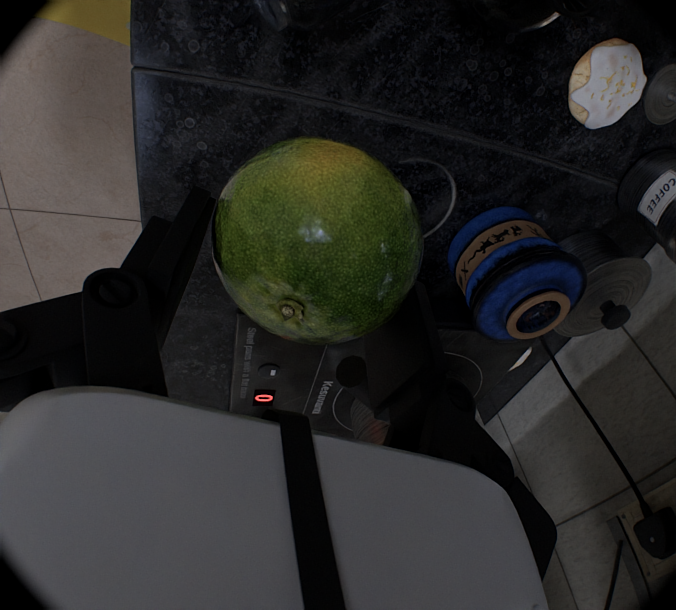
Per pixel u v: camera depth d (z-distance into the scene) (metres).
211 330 0.427
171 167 0.288
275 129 0.281
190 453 0.050
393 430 0.112
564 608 0.489
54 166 1.021
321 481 0.057
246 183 0.093
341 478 0.059
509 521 0.071
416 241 0.102
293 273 0.090
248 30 0.230
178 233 0.085
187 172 0.293
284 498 0.052
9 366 0.055
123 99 0.935
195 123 0.268
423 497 0.064
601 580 0.442
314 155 0.091
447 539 0.060
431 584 0.052
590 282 0.360
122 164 1.061
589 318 0.399
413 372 0.106
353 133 0.292
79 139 0.984
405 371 0.110
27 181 1.033
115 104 0.940
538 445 0.596
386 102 0.278
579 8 0.164
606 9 0.239
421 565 0.054
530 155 0.330
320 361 0.397
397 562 0.052
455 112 0.290
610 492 0.459
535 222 0.350
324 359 0.396
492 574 0.059
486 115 0.295
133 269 0.082
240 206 0.092
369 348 0.135
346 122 0.285
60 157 1.007
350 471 0.061
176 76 0.243
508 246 0.319
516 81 0.277
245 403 0.435
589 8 0.162
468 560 0.059
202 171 0.295
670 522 0.339
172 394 0.506
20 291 1.313
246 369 0.388
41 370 0.069
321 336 0.106
